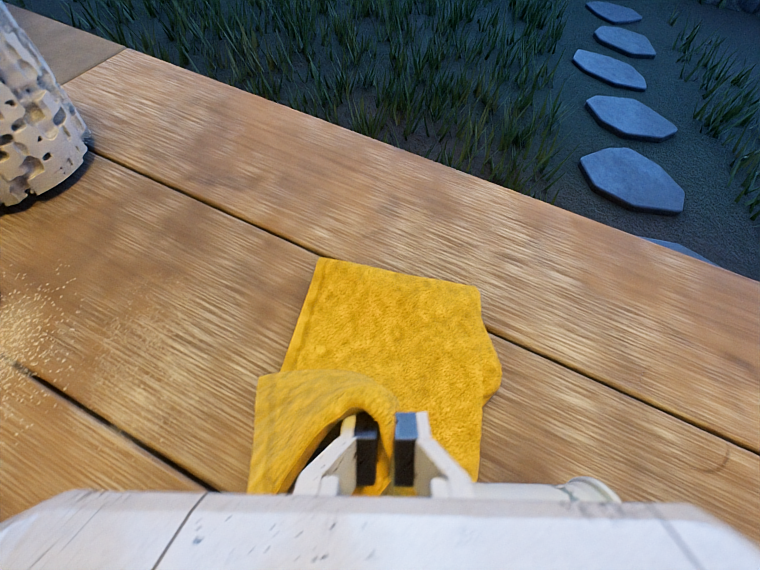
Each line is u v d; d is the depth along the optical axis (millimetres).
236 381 246
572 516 79
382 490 122
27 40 300
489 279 317
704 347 296
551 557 70
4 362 241
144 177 352
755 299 331
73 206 323
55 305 267
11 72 276
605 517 79
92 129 387
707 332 305
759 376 285
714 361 289
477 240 343
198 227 321
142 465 213
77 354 247
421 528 75
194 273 293
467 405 221
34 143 296
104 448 216
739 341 302
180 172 360
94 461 212
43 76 309
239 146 392
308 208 347
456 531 74
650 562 70
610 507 82
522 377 266
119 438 221
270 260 308
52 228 307
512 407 253
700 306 320
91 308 268
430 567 67
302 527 74
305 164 384
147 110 415
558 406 256
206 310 275
